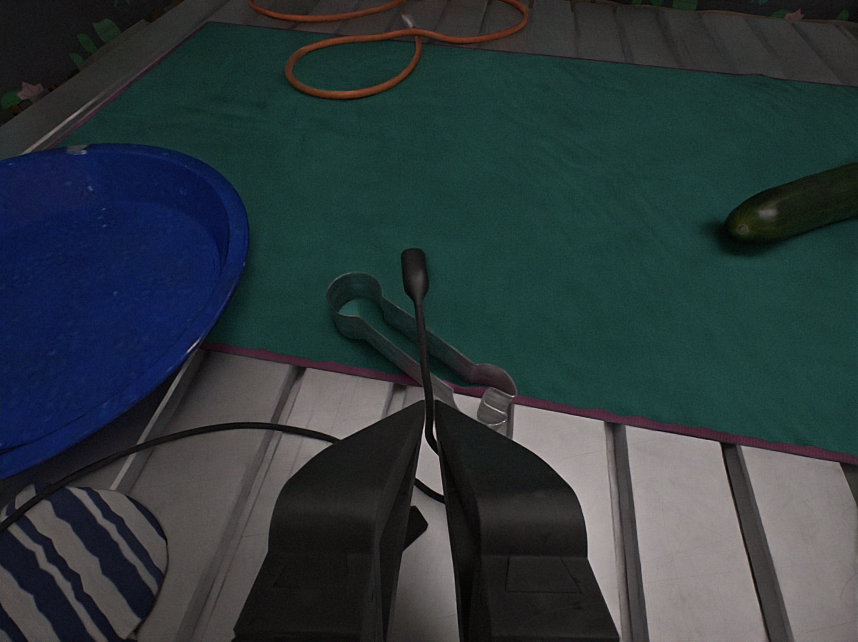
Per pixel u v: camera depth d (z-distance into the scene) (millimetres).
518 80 384
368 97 359
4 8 317
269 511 165
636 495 172
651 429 189
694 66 411
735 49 437
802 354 214
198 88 362
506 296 232
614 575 155
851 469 185
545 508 66
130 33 1273
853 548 162
